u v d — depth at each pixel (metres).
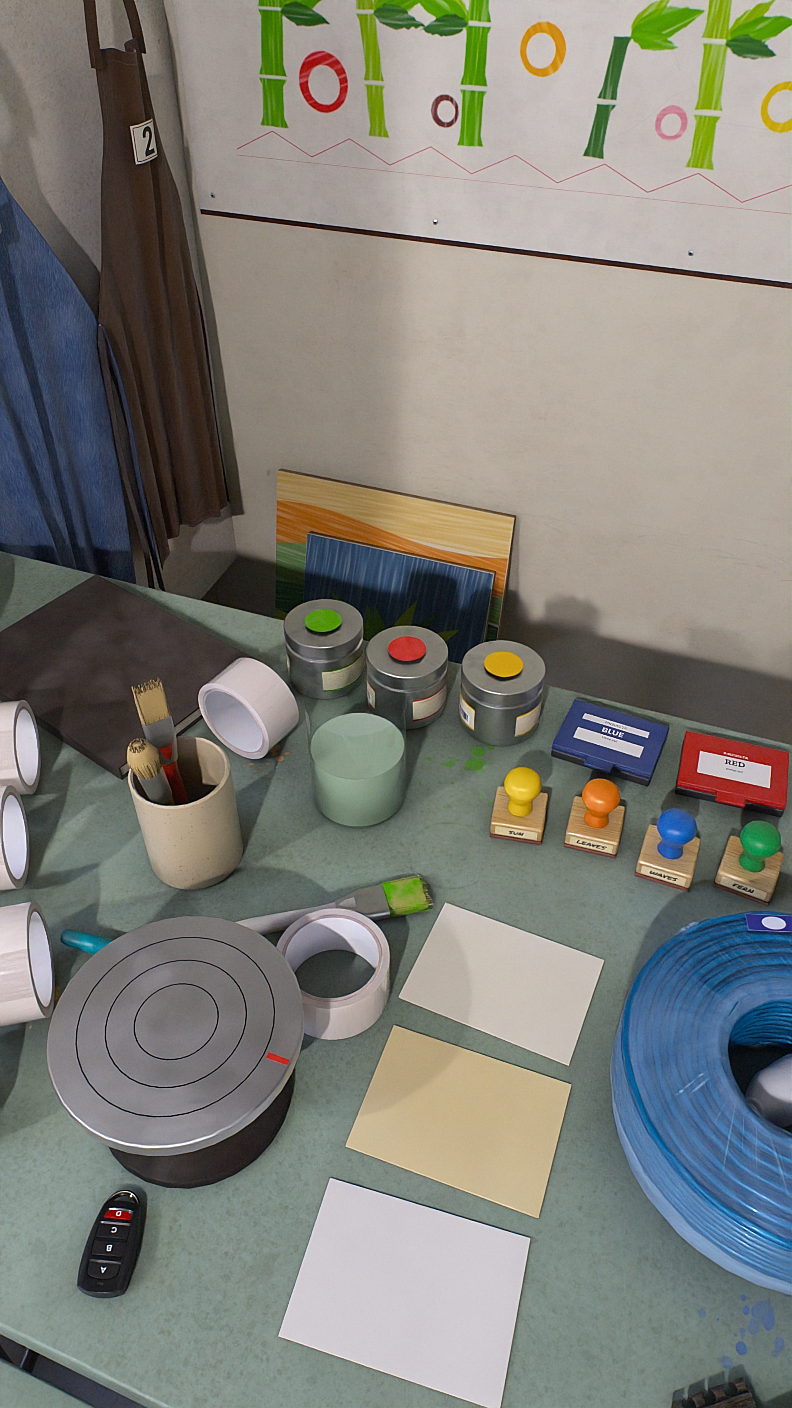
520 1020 0.820
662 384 1.642
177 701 1.081
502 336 1.690
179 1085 0.674
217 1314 0.666
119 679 1.108
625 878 0.927
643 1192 0.722
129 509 1.796
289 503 2.050
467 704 1.038
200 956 0.748
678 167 1.426
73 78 1.403
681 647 1.963
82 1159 0.741
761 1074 0.744
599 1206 0.715
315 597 2.102
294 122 1.582
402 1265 0.685
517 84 1.434
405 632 1.074
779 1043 0.798
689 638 1.943
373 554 2.013
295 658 1.081
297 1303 0.669
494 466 1.856
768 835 0.879
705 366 1.598
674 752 1.046
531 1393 0.632
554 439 1.777
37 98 1.349
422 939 0.879
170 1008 0.716
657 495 1.773
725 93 1.349
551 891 0.917
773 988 0.747
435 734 1.068
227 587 2.321
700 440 1.680
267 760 1.041
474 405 1.791
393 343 1.771
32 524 1.462
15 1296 0.674
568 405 1.726
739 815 0.982
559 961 0.860
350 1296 0.671
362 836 0.965
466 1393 0.631
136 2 1.486
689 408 1.652
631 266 1.538
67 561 1.570
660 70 1.360
